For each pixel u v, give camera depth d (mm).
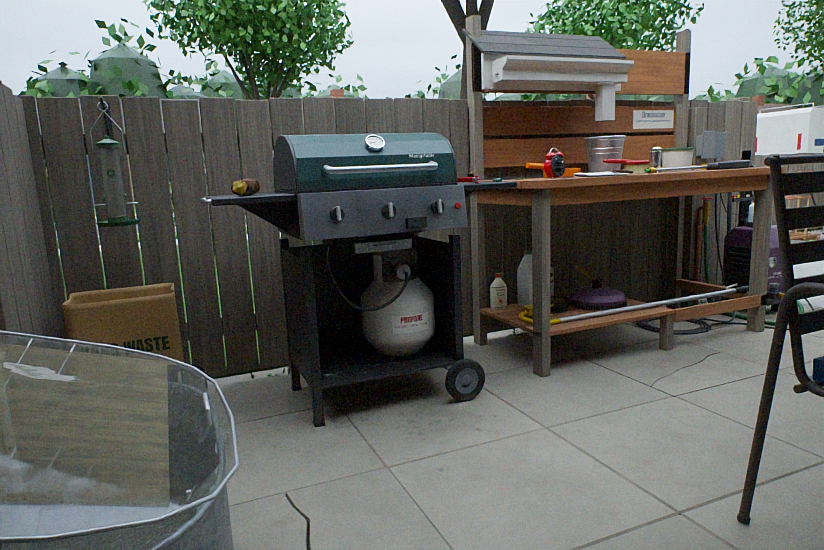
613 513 1511
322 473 1783
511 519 1506
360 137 2136
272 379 2641
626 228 3382
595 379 2458
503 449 1883
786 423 1974
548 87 2799
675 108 3334
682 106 3289
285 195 1966
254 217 2554
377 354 2381
